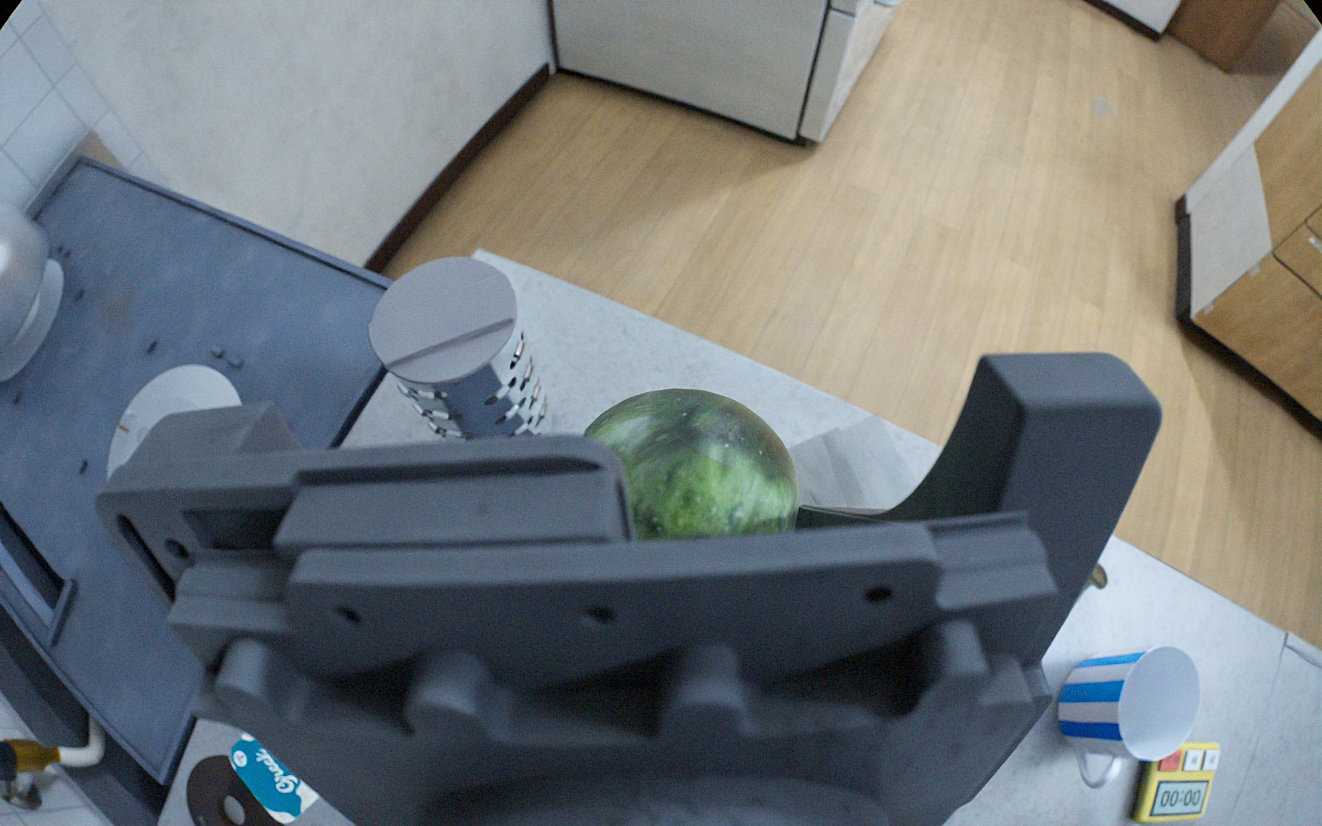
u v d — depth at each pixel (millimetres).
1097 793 391
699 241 1539
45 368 495
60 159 585
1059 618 84
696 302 1486
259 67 850
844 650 53
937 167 1647
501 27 1395
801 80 1415
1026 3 2008
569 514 54
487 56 1421
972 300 1509
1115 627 434
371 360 497
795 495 161
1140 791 381
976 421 71
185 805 374
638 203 1573
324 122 1076
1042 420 61
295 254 531
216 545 65
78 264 537
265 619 53
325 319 509
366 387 486
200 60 729
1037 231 1591
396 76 1183
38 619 414
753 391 490
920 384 1433
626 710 55
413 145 1373
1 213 415
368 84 1124
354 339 503
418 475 58
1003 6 1979
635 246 1532
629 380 491
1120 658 373
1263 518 1337
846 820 58
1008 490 67
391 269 1509
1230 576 1288
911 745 55
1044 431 62
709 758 54
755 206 1577
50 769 349
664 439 150
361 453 59
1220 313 1323
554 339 501
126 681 406
